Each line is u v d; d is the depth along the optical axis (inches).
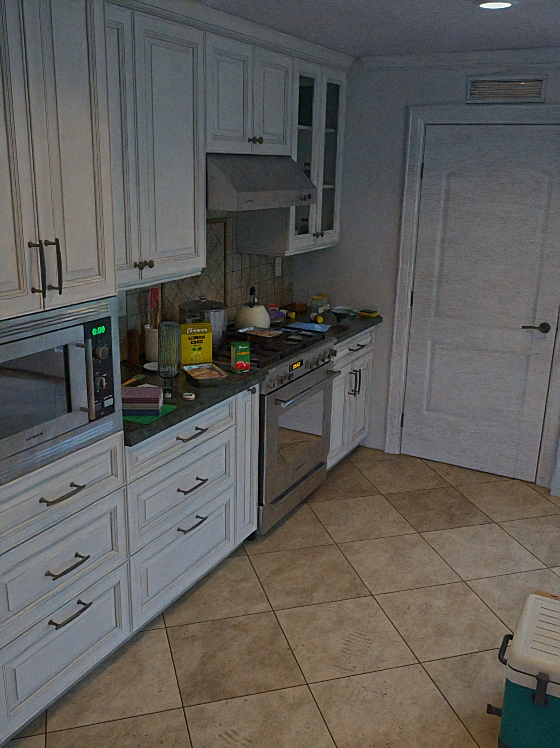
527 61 147.65
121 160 104.48
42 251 77.00
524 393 165.28
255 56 130.78
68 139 80.06
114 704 97.79
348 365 165.91
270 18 122.41
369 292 177.76
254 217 156.14
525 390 164.94
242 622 115.82
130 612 104.88
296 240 156.48
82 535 93.19
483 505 157.84
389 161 167.34
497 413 169.49
